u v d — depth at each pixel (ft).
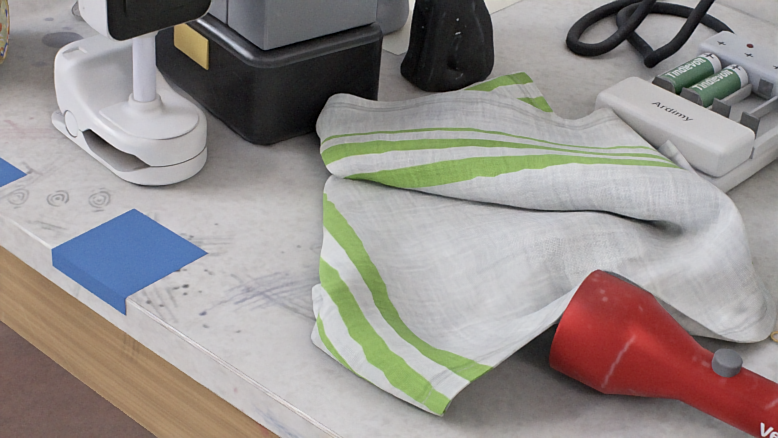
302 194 2.010
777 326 1.822
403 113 2.086
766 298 1.855
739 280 1.794
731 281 1.793
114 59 2.052
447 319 1.770
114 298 1.779
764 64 2.284
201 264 1.841
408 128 2.023
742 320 1.795
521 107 2.111
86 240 1.865
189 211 1.948
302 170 2.068
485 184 1.912
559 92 2.355
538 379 1.690
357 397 1.635
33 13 2.473
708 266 1.790
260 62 2.032
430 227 1.900
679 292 1.799
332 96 2.127
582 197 1.876
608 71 2.443
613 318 1.597
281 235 1.915
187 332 1.714
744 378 1.570
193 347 1.699
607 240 1.846
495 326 1.745
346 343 1.647
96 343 2.063
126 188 1.987
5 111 2.154
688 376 1.586
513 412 1.634
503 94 2.128
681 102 2.132
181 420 1.984
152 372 1.984
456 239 1.863
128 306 1.765
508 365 1.709
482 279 1.819
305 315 1.764
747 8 2.719
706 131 2.057
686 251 1.858
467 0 2.248
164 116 2.006
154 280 1.800
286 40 2.045
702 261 1.797
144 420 2.058
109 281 1.790
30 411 5.866
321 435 1.592
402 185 1.954
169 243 1.875
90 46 2.057
